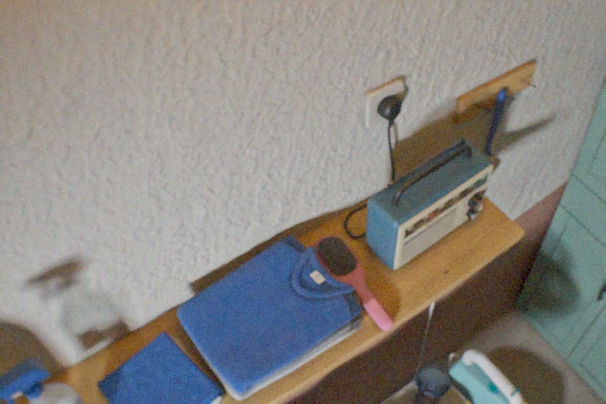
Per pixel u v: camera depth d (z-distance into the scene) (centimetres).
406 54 100.8
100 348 104.2
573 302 217.3
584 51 141.6
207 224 99.8
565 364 243.9
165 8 67.7
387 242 106.7
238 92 84.4
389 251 108.1
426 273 112.4
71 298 90.9
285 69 86.8
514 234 117.1
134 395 96.3
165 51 72.1
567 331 229.1
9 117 63.7
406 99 109.7
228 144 90.3
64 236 81.7
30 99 64.1
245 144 92.5
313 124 99.0
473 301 221.4
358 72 96.8
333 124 102.1
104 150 76.5
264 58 82.9
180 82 76.9
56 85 65.3
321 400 194.4
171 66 74.2
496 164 140.0
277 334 99.9
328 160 108.1
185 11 69.7
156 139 81.0
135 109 75.3
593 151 172.1
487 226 118.6
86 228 83.5
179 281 105.5
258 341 99.2
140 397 96.1
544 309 237.1
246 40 78.7
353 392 208.8
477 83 120.6
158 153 82.9
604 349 211.6
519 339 253.4
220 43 76.5
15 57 59.2
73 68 65.3
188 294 109.7
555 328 235.9
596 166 174.9
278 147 97.7
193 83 78.4
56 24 59.9
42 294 86.2
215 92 81.8
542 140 161.2
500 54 118.5
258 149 95.1
